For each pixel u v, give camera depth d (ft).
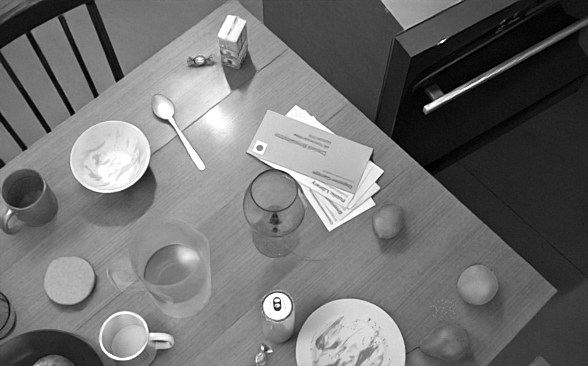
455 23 5.127
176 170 4.866
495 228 7.327
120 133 4.816
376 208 4.756
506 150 7.683
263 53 5.241
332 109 5.055
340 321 4.430
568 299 7.027
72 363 4.198
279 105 5.067
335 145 4.901
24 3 4.960
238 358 4.364
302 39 7.050
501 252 4.633
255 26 5.336
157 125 5.004
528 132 7.770
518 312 4.475
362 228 4.700
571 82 7.562
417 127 6.137
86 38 8.256
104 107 5.061
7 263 4.602
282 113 5.042
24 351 4.277
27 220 4.582
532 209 7.410
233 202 4.773
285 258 4.618
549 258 7.197
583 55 7.037
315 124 4.982
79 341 4.249
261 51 5.248
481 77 5.580
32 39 5.147
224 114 5.038
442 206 4.761
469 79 5.892
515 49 5.908
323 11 6.250
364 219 4.725
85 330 4.431
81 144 4.740
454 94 5.519
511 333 4.422
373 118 6.427
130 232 4.688
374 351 4.358
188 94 5.103
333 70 6.721
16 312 4.475
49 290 4.463
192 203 4.770
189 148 4.910
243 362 4.354
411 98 5.555
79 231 4.691
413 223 4.714
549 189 7.500
